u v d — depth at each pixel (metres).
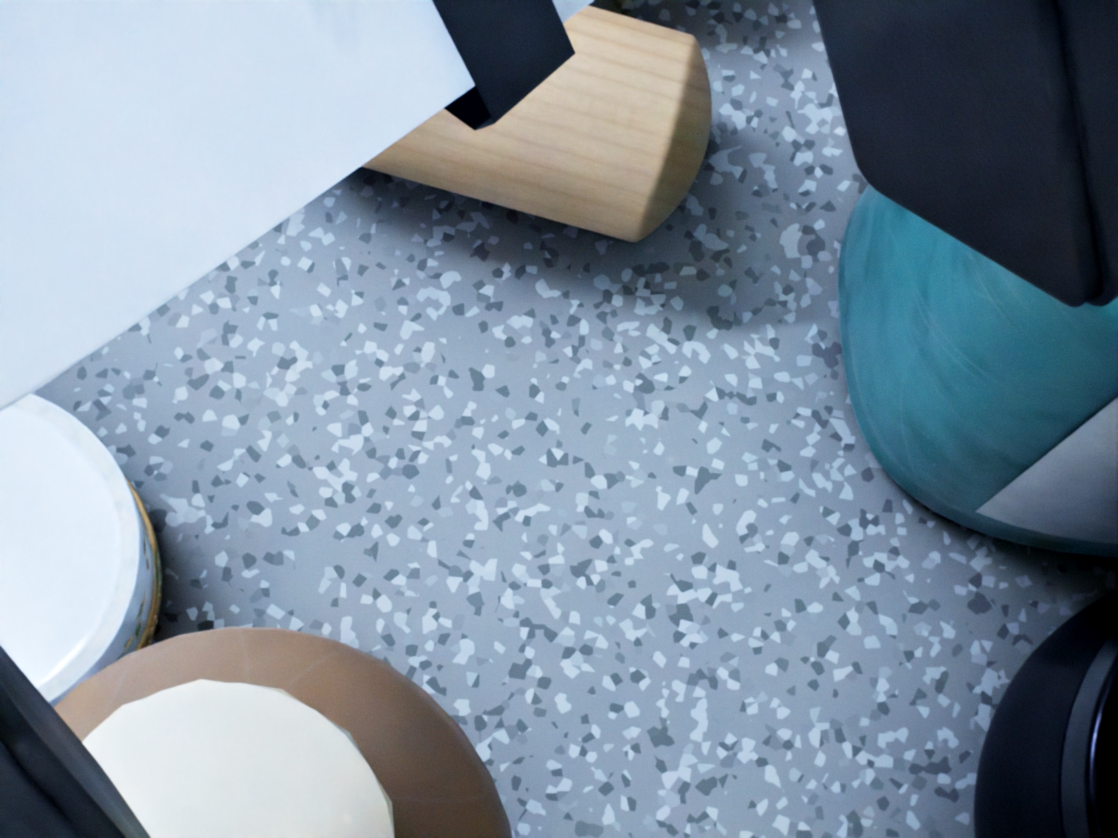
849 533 0.392
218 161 0.112
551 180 0.374
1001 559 0.393
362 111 0.116
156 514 0.379
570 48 0.123
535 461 0.389
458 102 0.131
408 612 0.379
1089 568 0.394
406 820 0.230
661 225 0.405
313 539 0.381
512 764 0.373
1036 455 0.341
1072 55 0.158
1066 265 0.175
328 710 0.234
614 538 0.387
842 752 0.380
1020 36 0.158
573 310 0.399
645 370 0.397
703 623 0.384
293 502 0.383
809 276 0.406
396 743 0.237
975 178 0.178
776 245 0.407
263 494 0.382
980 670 0.387
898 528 0.393
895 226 0.355
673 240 0.405
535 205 0.381
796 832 0.375
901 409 0.366
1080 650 0.344
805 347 0.401
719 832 0.373
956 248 0.322
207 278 0.393
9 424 0.352
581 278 0.401
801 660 0.384
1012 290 0.306
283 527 0.381
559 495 0.388
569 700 0.377
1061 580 0.393
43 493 0.349
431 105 0.120
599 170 0.371
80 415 0.383
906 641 0.387
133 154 0.108
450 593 0.381
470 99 0.131
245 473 0.383
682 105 0.370
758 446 0.395
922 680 0.385
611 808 0.373
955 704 0.384
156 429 0.384
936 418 0.354
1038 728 0.343
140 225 0.111
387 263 0.398
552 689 0.378
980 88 0.168
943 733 0.383
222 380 0.388
